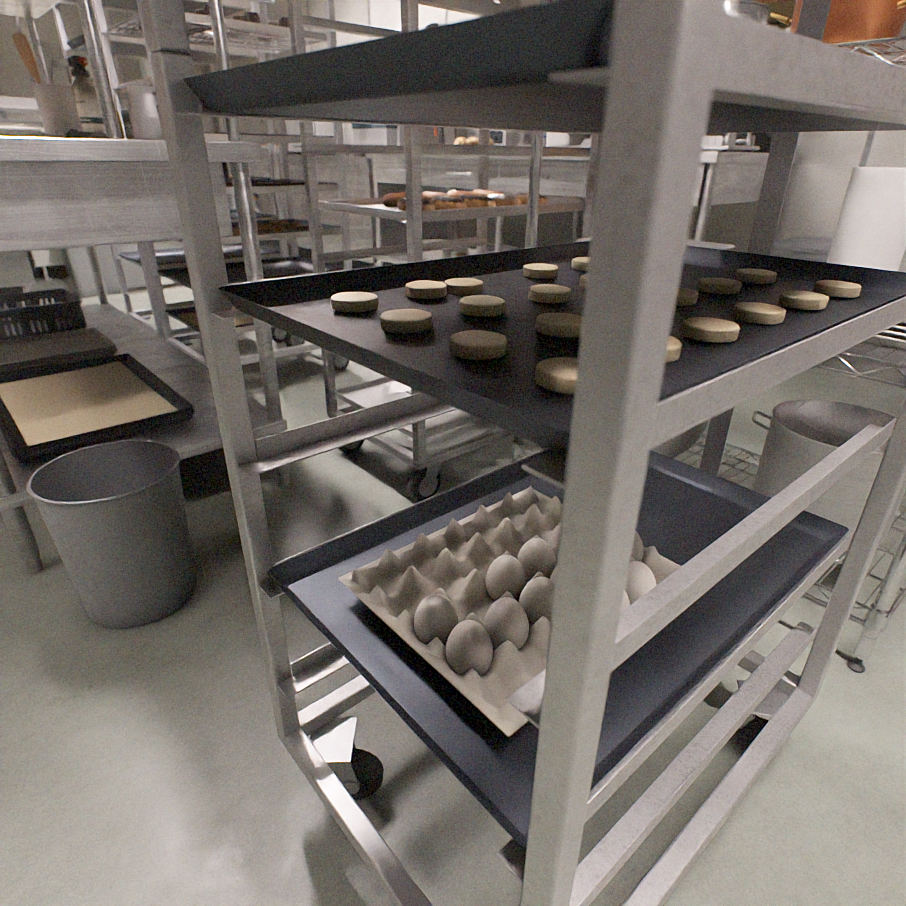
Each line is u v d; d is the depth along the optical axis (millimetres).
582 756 319
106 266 3723
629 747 478
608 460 234
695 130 189
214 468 1749
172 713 989
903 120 402
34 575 1302
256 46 2262
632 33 179
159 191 1238
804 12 648
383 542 750
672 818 843
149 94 1387
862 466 1095
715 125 547
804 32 653
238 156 1266
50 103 1944
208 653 1107
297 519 1513
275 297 554
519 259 749
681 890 760
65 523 1032
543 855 363
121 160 1133
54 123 1970
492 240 4234
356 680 872
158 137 1421
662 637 609
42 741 939
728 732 669
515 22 221
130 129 1633
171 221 1272
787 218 2789
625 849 552
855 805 863
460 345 406
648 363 221
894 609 1077
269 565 673
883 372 2611
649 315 210
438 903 744
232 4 2272
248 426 596
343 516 1528
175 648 1117
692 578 451
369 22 4522
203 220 503
